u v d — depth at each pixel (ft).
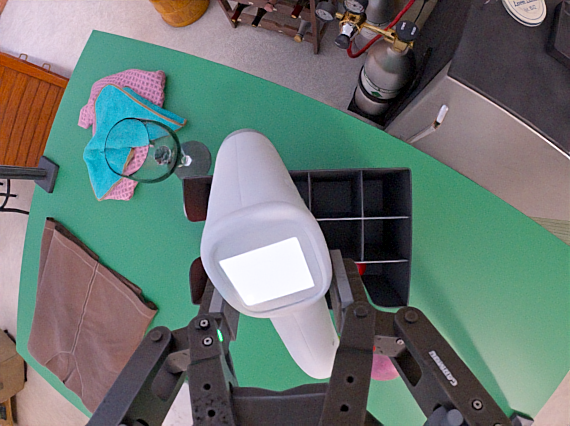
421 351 0.256
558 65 1.032
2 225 5.385
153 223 1.334
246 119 1.229
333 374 0.238
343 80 3.990
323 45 3.986
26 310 1.577
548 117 1.074
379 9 2.780
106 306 1.394
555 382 1.074
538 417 3.796
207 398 0.226
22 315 1.593
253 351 1.308
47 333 1.485
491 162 1.849
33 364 1.631
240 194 0.328
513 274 1.096
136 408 0.240
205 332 0.317
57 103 4.256
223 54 4.223
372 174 0.958
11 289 5.505
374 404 1.240
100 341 1.384
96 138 1.195
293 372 1.287
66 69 4.738
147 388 0.261
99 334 1.395
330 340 0.486
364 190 1.168
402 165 1.147
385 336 0.299
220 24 4.190
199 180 0.995
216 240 0.310
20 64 3.125
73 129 1.382
